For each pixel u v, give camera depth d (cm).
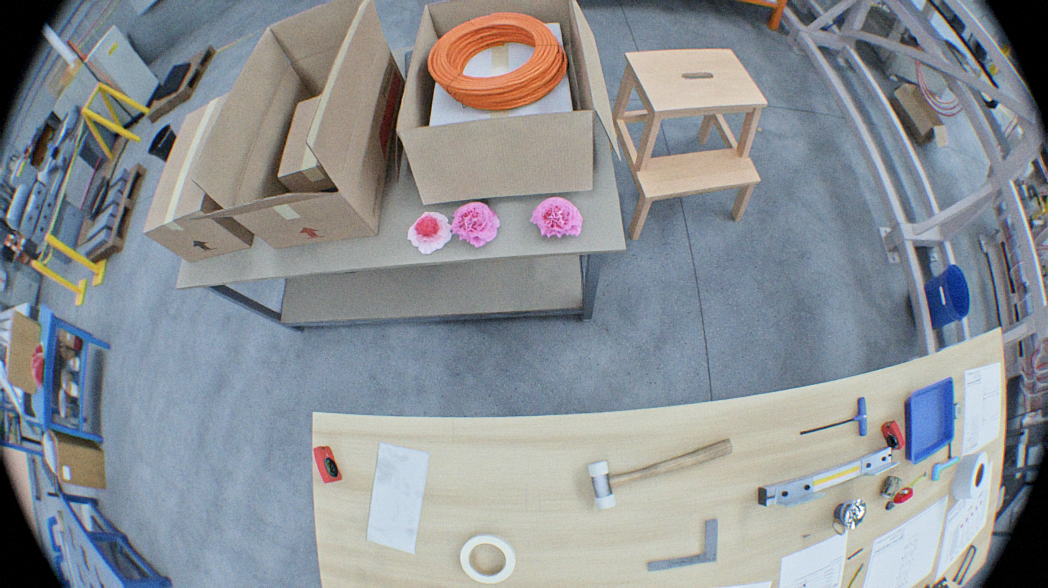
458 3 105.0
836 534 63.3
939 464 58.3
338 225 98.9
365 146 98.1
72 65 159.3
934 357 71.6
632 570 69.3
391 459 81.7
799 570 62.1
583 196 103.2
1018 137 78.4
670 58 134.1
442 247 102.6
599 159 106.5
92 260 226.9
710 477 73.9
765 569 64.3
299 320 166.8
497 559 73.0
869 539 59.9
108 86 229.4
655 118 130.6
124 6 240.9
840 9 171.3
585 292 139.5
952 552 44.2
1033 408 69.9
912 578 48.2
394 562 74.1
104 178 225.2
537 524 74.9
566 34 118.7
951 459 59.2
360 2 91.6
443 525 76.4
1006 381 112.8
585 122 84.6
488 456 80.6
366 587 72.1
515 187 99.0
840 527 63.7
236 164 88.8
